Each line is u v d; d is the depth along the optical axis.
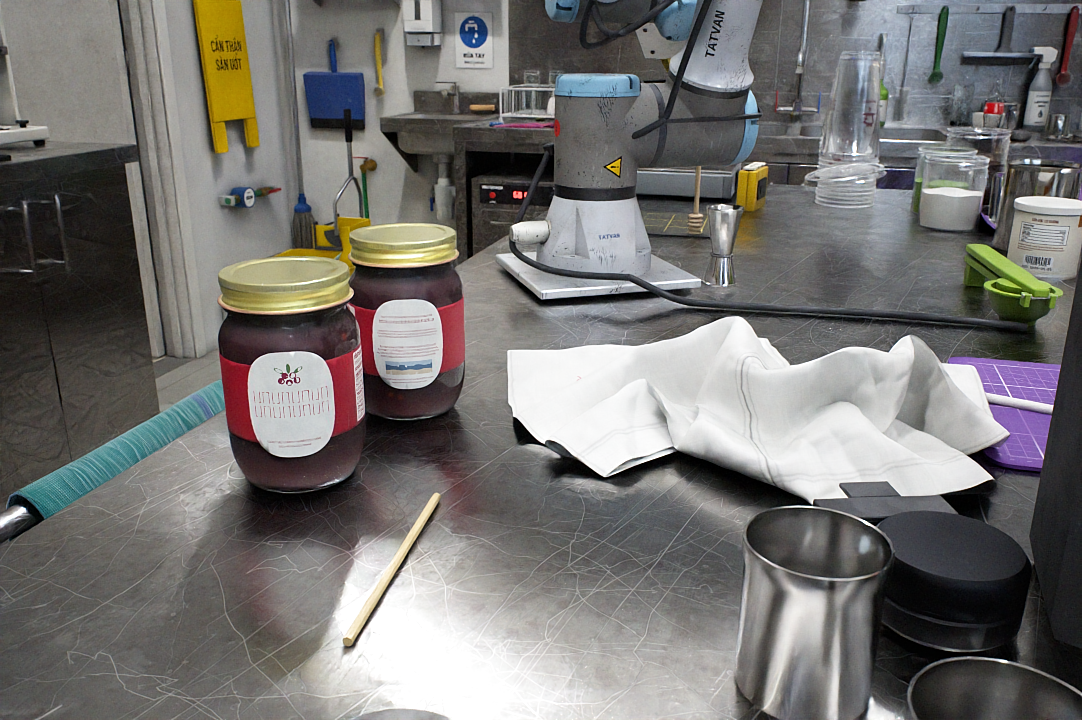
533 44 3.508
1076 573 0.400
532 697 0.379
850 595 0.341
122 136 3.204
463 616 0.432
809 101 3.299
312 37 3.740
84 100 3.203
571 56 3.485
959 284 1.031
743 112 0.997
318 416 0.524
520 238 0.998
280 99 3.863
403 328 0.615
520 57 3.537
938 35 3.106
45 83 3.226
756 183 1.449
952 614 0.393
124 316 2.220
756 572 0.357
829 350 0.808
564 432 0.593
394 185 3.847
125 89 3.167
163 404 3.039
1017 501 0.544
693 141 0.988
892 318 0.899
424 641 0.414
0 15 2.058
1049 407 0.661
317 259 0.556
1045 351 0.809
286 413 0.517
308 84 3.750
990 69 3.126
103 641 0.412
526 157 3.658
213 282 3.541
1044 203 1.049
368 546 0.491
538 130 2.981
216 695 0.379
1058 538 0.414
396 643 0.412
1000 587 0.390
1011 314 0.873
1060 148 2.599
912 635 0.405
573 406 0.636
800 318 0.900
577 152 0.964
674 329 0.863
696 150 0.998
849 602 0.344
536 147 3.018
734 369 0.601
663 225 1.336
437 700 0.377
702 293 0.987
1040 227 1.042
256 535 0.501
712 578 0.464
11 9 3.172
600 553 0.486
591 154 0.960
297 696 0.379
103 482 0.603
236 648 0.408
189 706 0.373
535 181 1.017
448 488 0.555
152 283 3.393
